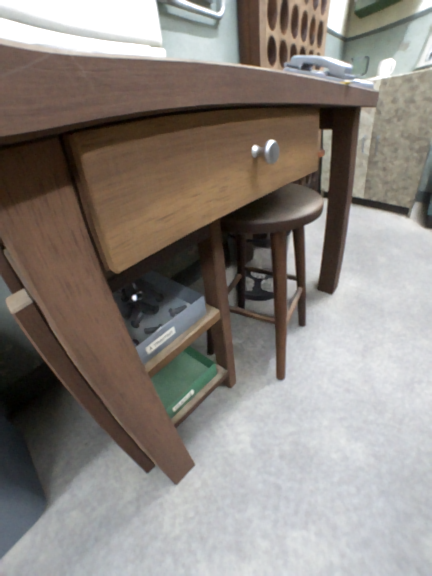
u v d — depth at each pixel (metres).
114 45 0.282
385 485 0.489
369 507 0.463
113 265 0.237
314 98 0.379
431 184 1.763
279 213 0.520
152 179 0.236
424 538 0.425
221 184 0.310
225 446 0.615
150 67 0.173
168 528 0.470
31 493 0.480
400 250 1.294
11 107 0.123
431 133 1.316
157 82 0.182
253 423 0.660
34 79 0.126
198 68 0.204
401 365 0.734
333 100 0.436
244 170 0.334
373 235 1.460
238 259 0.874
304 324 0.926
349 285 1.098
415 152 1.414
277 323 0.663
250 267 0.889
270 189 0.397
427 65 1.309
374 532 0.434
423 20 1.408
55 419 0.697
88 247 0.229
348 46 1.661
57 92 0.136
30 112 0.129
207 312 0.570
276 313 0.650
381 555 0.412
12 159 0.157
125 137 0.199
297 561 0.414
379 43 1.555
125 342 0.299
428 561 0.406
